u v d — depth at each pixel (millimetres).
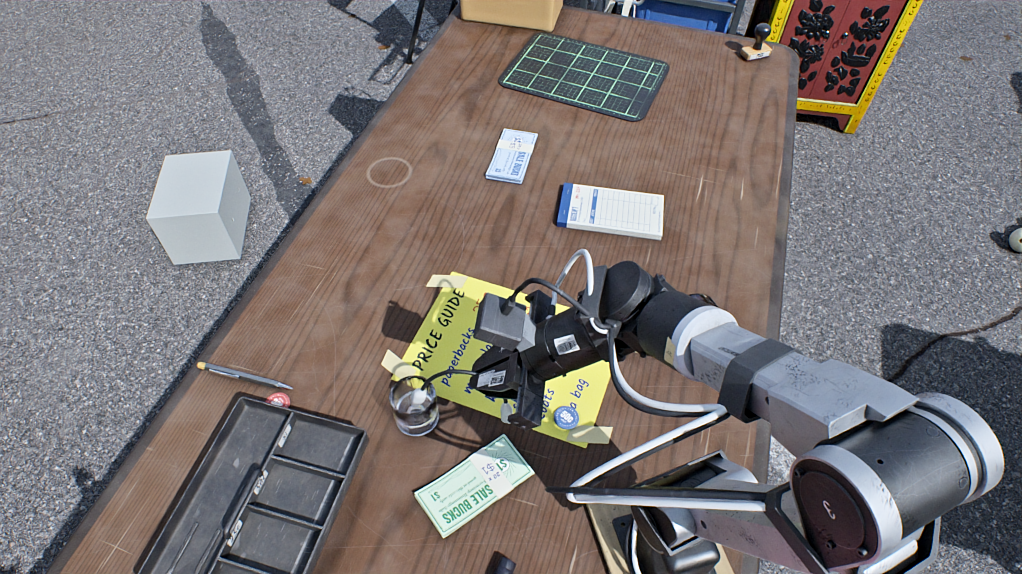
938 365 1730
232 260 1962
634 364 868
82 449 1581
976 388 1686
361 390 844
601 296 559
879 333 1795
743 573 702
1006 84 2545
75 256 1974
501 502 752
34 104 2460
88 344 1773
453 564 709
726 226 1026
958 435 335
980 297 1874
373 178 1095
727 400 424
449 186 1083
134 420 1630
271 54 2659
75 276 1924
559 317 606
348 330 903
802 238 2018
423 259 983
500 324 597
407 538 727
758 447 794
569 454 789
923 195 2141
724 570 694
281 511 710
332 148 2285
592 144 1150
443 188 1080
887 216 2079
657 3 1911
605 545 711
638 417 820
